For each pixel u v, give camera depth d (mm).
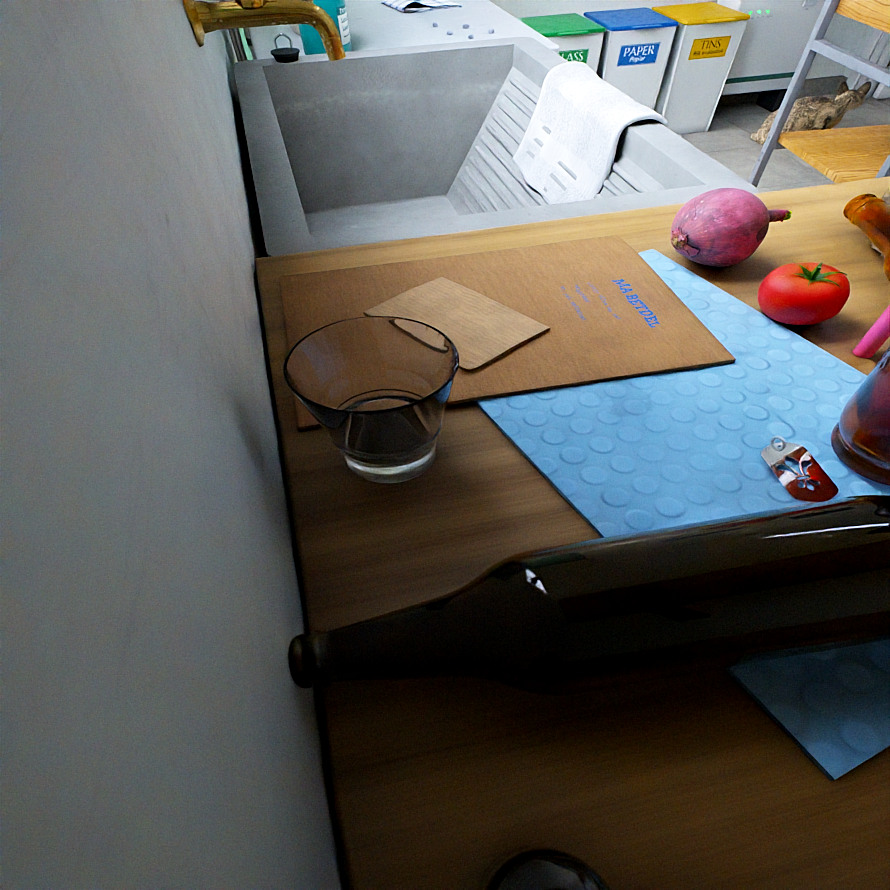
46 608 93
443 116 1134
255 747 175
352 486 357
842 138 1685
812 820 237
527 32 1205
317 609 303
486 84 1102
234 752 157
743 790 245
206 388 238
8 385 100
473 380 408
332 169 1172
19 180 125
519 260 516
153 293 200
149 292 196
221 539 200
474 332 438
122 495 132
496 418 388
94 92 196
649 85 2622
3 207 115
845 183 615
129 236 191
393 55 1028
